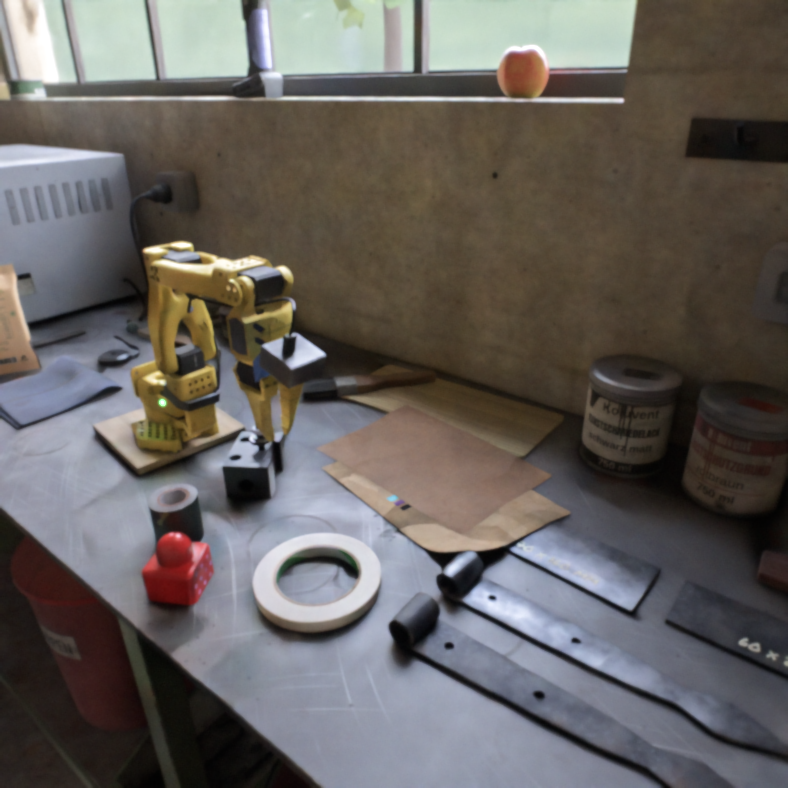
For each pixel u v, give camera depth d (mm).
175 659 511
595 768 425
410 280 1004
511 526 648
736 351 735
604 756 433
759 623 532
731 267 707
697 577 590
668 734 447
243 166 1155
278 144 1080
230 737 1233
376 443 811
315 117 1008
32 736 1415
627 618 546
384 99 927
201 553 576
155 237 1423
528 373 927
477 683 482
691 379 780
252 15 1068
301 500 706
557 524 656
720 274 716
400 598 570
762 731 442
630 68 699
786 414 633
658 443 722
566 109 759
